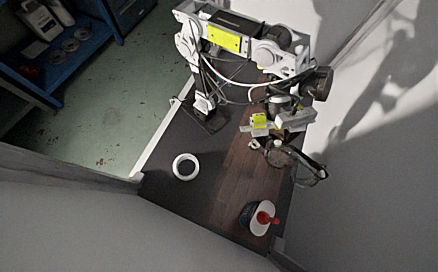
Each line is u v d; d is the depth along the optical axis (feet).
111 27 5.429
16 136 4.594
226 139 2.503
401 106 1.210
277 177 2.337
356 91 1.802
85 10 5.755
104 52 5.924
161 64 5.898
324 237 1.416
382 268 0.924
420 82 1.144
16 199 0.625
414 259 0.812
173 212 2.083
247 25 1.153
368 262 1.006
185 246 1.002
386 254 0.933
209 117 2.508
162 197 2.140
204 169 2.312
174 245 0.930
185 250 0.933
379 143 1.264
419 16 1.382
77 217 0.713
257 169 2.360
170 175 2.250
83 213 0.784
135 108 5.172
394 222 0.958
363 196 1.215
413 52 1.297
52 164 0.907
